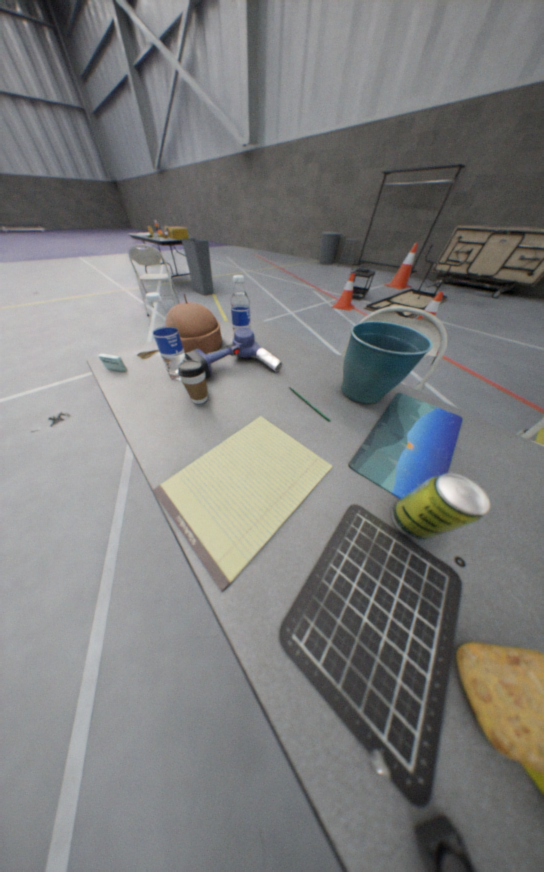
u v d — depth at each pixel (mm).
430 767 190
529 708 185
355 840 169
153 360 701
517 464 427
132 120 10619
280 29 4957
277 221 7198
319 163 5522
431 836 164
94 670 700
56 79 11874
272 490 374
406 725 206
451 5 3341
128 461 1281
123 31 8095
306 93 5125
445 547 319
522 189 3558
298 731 204
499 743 189
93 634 759
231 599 273
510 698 194
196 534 322
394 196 4760
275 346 786
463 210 4127
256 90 5870
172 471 405
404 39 3797
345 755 195
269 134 6211
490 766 193
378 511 356
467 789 185
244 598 274
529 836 171
